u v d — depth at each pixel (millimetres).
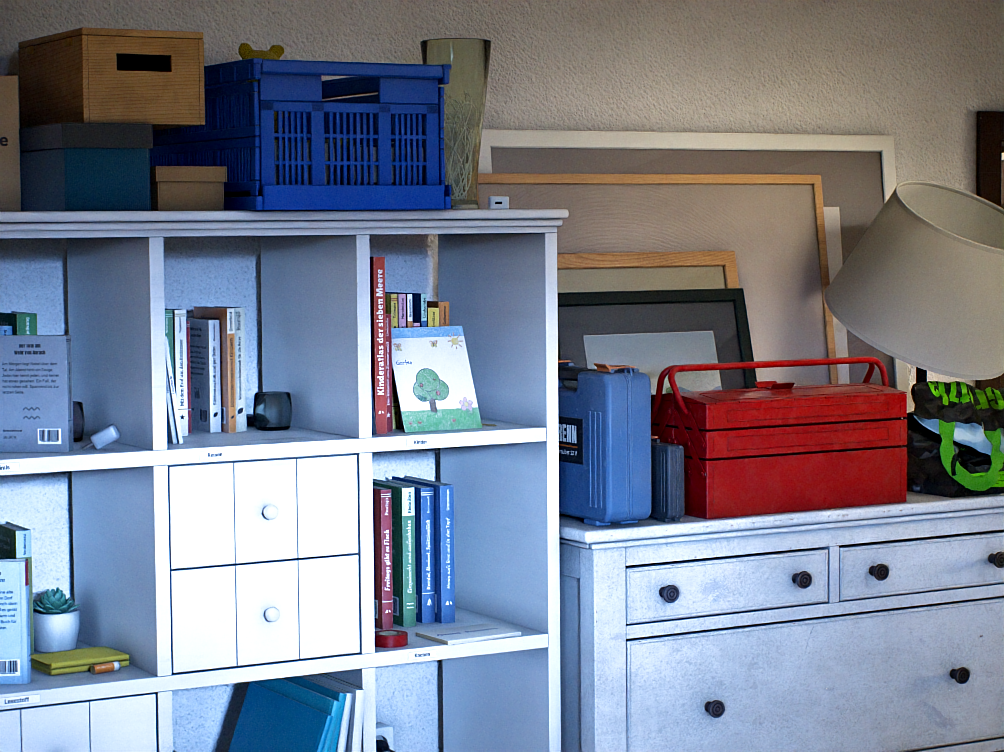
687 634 3998
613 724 3926
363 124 3666
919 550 4245
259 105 3574
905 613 4236
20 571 3522
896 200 4388
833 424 4134
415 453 4277
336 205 3634
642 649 3951
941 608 4277
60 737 3505
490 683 4113
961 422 4346
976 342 4358
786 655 4105
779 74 4645
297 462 3678
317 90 3621
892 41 4783
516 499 4003
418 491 4033
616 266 4363
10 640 3526
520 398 3977
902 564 4227
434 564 4051
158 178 3548
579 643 3957
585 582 3916
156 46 3537
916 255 4325
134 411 3619
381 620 3982
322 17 4137
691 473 4039
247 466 3635
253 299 4099
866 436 4173
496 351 4044
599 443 3900
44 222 3440
